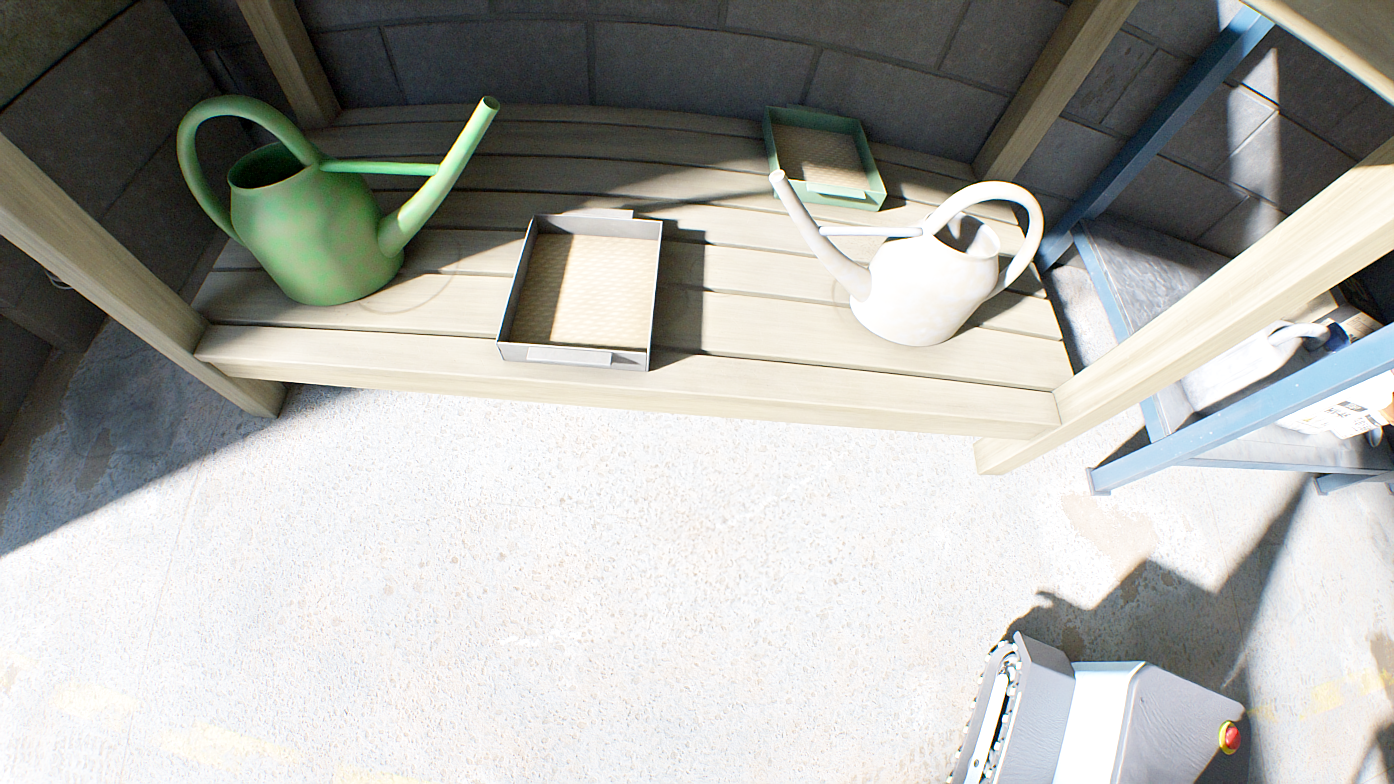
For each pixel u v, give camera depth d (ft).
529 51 2.527
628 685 2.202
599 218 2.194
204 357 1.869
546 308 2.098
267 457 2.453
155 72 1.698
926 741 2.168
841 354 2.171
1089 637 2.447
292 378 2.102
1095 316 3.607
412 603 2.244
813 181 2.633
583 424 2.755
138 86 1.629
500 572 2.369
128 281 1.457
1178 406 2.387
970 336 2.306
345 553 2.299
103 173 1.568
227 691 1.889
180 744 1.719
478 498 2.517
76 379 2.463
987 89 2.542
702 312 2.192
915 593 2.510
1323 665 2.394
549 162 2.543
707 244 2.407
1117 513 2.825
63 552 1.985
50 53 1.188
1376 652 2.451
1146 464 2.447
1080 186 3.049
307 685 1.984
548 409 2.773
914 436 2.923
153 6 1.566
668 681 2.228
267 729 1.852
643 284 2.198
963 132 2.842
